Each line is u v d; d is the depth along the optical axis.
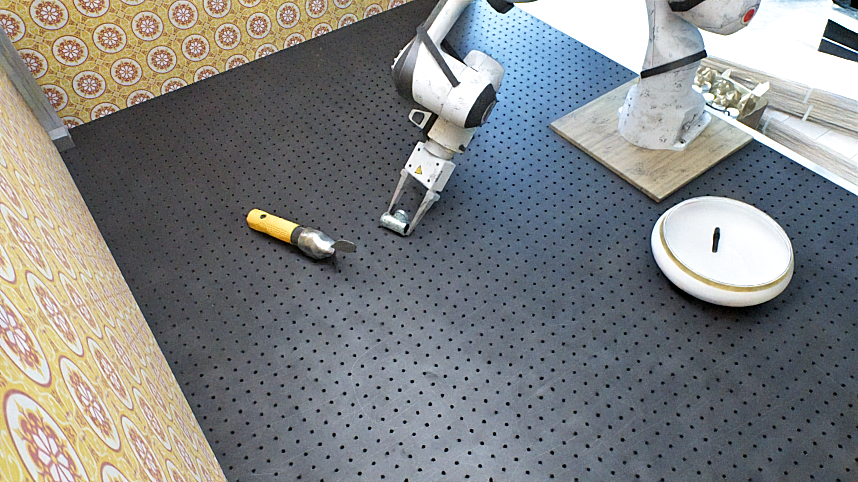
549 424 0.916
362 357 1.002
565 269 1.116
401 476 0.869
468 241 1.168
